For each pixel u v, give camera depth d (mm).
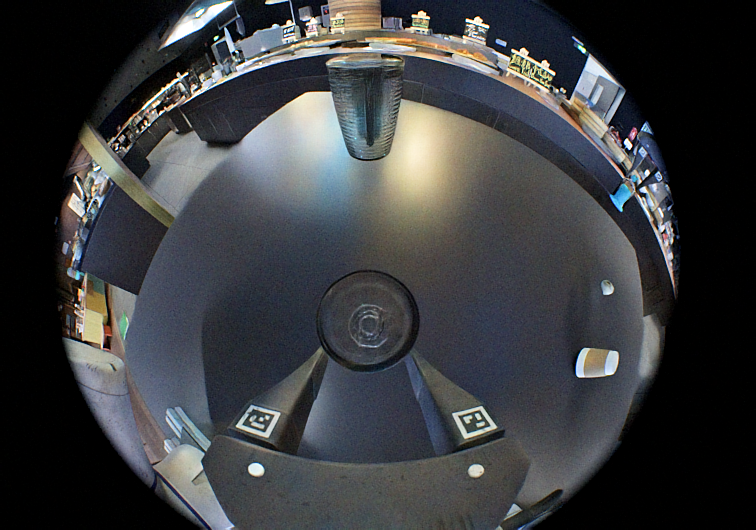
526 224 316
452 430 57
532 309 250
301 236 322
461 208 332
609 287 204
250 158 433
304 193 360
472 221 321
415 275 287
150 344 235
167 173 1824
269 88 904
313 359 131
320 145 424
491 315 255
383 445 189
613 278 240
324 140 432
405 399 218
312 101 563
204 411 195
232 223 345
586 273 261
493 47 1238
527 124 545
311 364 123
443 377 102
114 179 386
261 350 249
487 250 297
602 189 436
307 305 276
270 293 285
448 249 301
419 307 268
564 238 300
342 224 327
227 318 269
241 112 1179
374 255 302
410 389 224
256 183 386
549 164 412
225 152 1675
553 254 287
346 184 363
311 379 108
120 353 714
